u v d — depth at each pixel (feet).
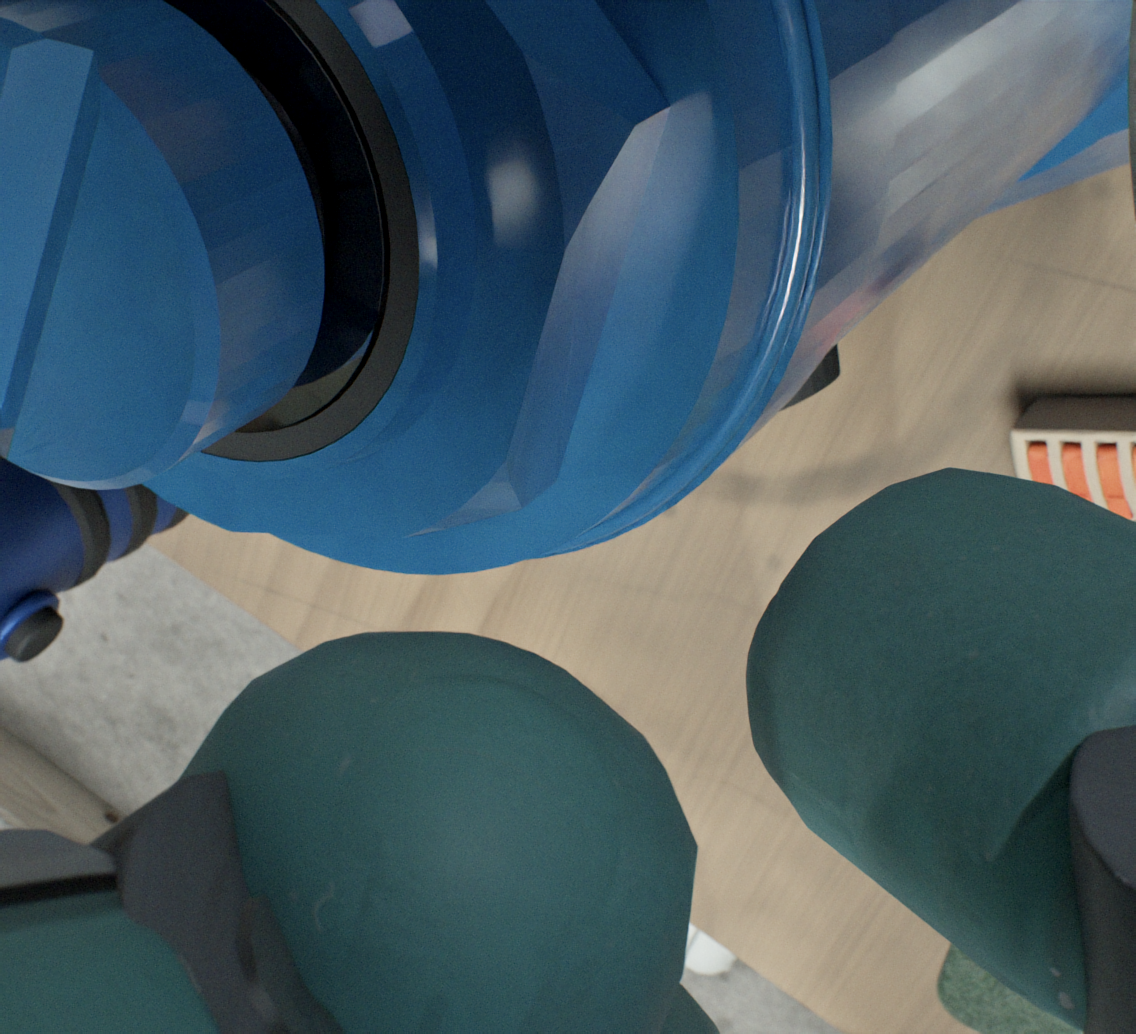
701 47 0.429
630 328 0.473
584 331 0.466
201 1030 0.179
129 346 0.408
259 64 0.429
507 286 0.438
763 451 1.244
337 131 0.426
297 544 0.572
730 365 0.477
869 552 0.265
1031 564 0.251
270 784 0.204
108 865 0.188
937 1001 1.376
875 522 0.271
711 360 0.465
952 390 1.152
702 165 0.442
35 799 6.895
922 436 1.177
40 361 0.426
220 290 0.394
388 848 0.196
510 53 0.410
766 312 0.477
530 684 0.218
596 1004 0.204
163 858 0.192
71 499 1.169
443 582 1.451
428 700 0.207
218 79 0.406
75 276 0.407
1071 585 0.245
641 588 1.350
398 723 0.205
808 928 1.411
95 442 0.428
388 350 0.449
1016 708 0.237
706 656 1.346
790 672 0.269
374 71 0.415
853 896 1.374
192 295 0.392
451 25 0.415
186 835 0.197
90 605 6.517
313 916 0.197
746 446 1.249
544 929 0.197
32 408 0.434
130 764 6.804
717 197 0.444
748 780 1.377
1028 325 1.109
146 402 0.414
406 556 0.550
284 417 0.475
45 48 0.388
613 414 0.488
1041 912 0.231
